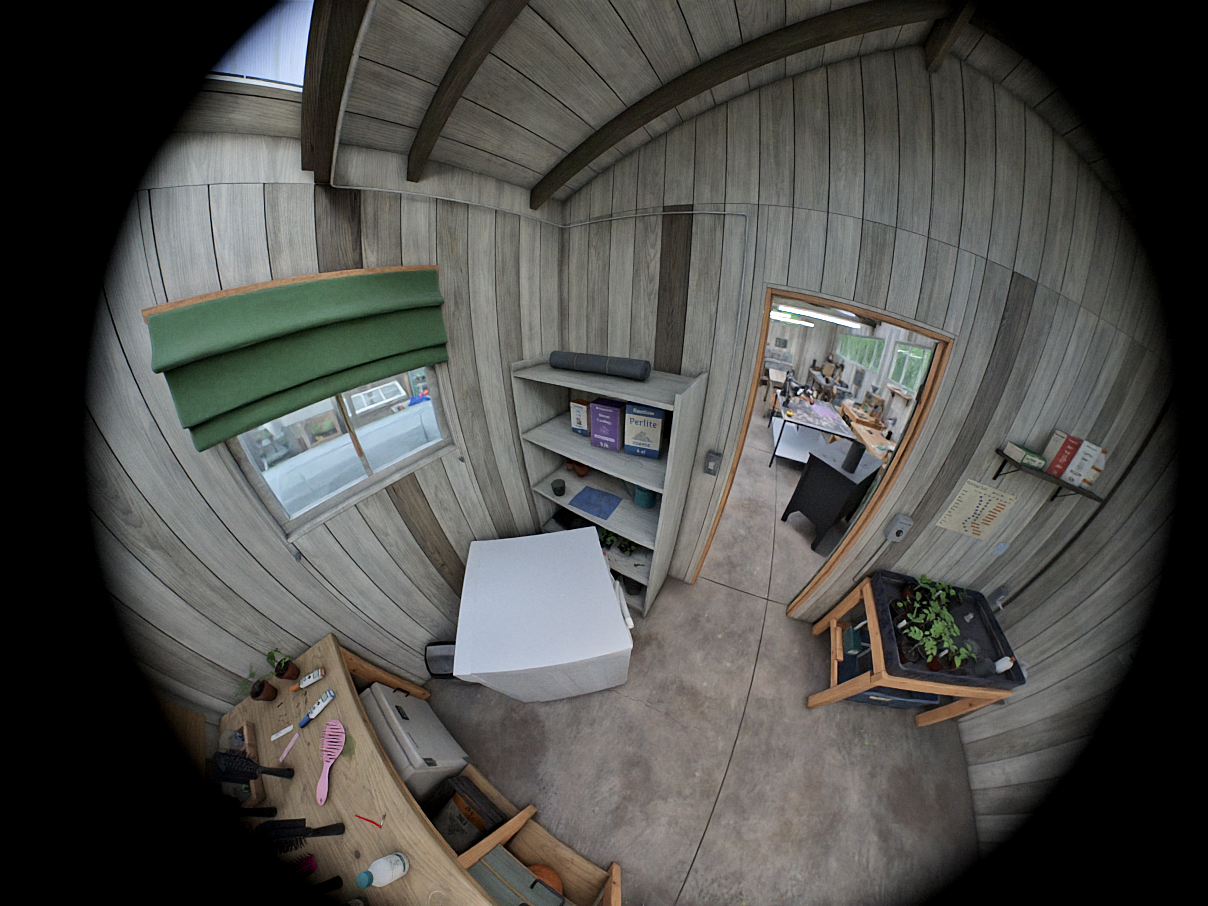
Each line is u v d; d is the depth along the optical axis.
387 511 0.704
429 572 0.899
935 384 0.580
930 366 0.617
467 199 0.642
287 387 0.308
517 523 1.448
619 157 0.805
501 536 1.337
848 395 4.046
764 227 0.722
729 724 0.814
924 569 0.771
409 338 0.623
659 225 0.908
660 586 1.659
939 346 0.555
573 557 1.006
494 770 0.525
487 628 0.659
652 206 0.878
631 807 0.459
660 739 0.773
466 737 0.631
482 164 0.585
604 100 0.470
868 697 0.656
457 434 0.973
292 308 0.279
